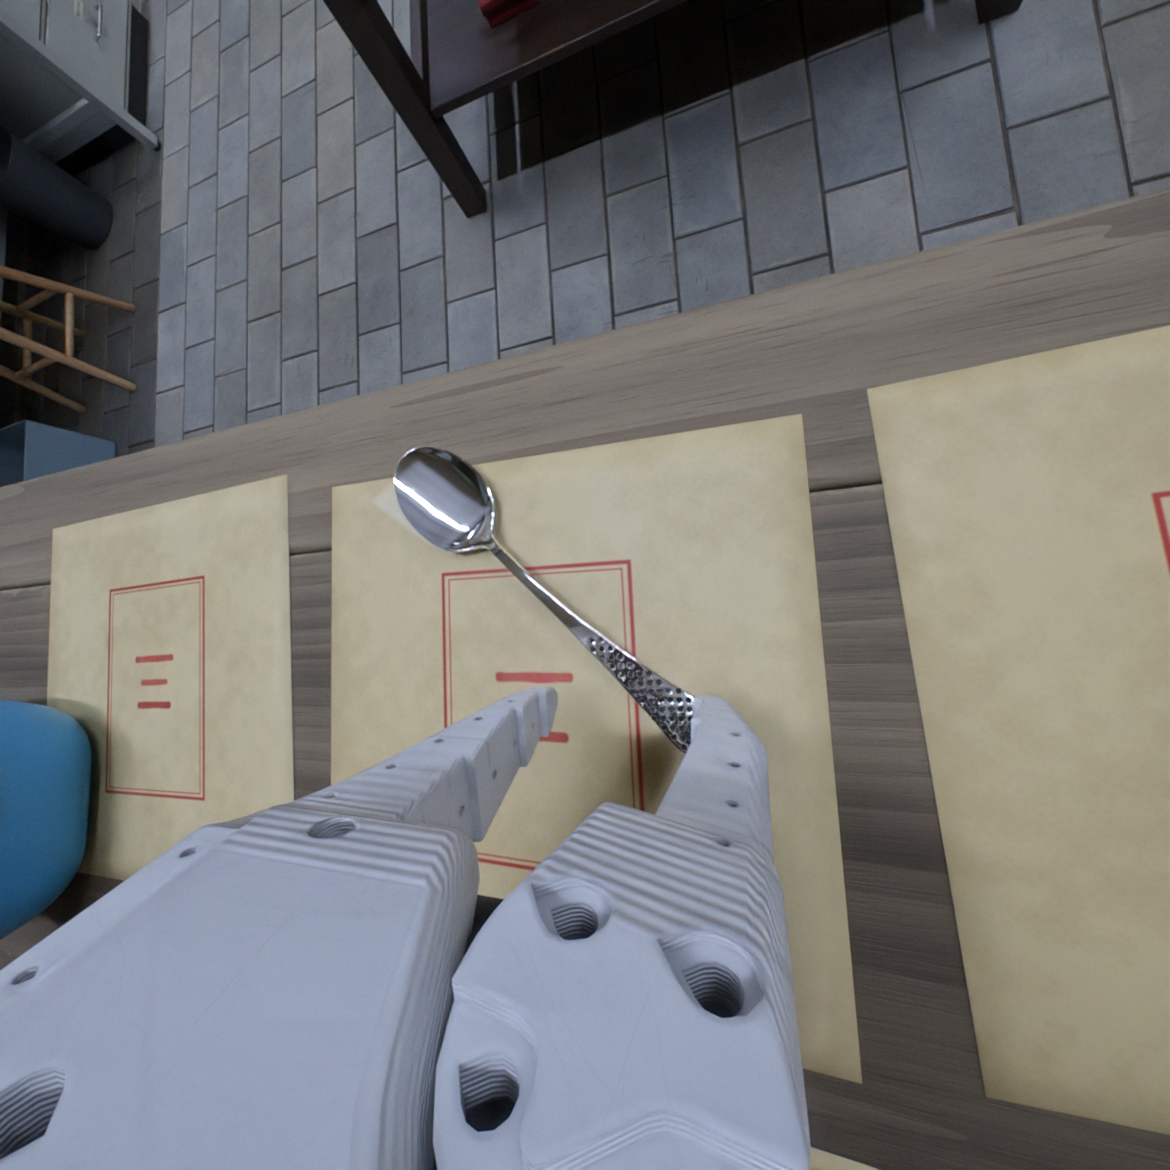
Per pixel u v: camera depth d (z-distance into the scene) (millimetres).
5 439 1480
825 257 877
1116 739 94
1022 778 99
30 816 171
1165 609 93
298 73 1408
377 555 160
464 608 147
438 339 1163
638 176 1015
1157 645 93
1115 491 97
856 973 106
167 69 1639
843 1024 106
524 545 141
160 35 1669
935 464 108
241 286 1426
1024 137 786
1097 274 101
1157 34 737
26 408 1710
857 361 115
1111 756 94
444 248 1182
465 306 1143
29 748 174
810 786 112
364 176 1287
